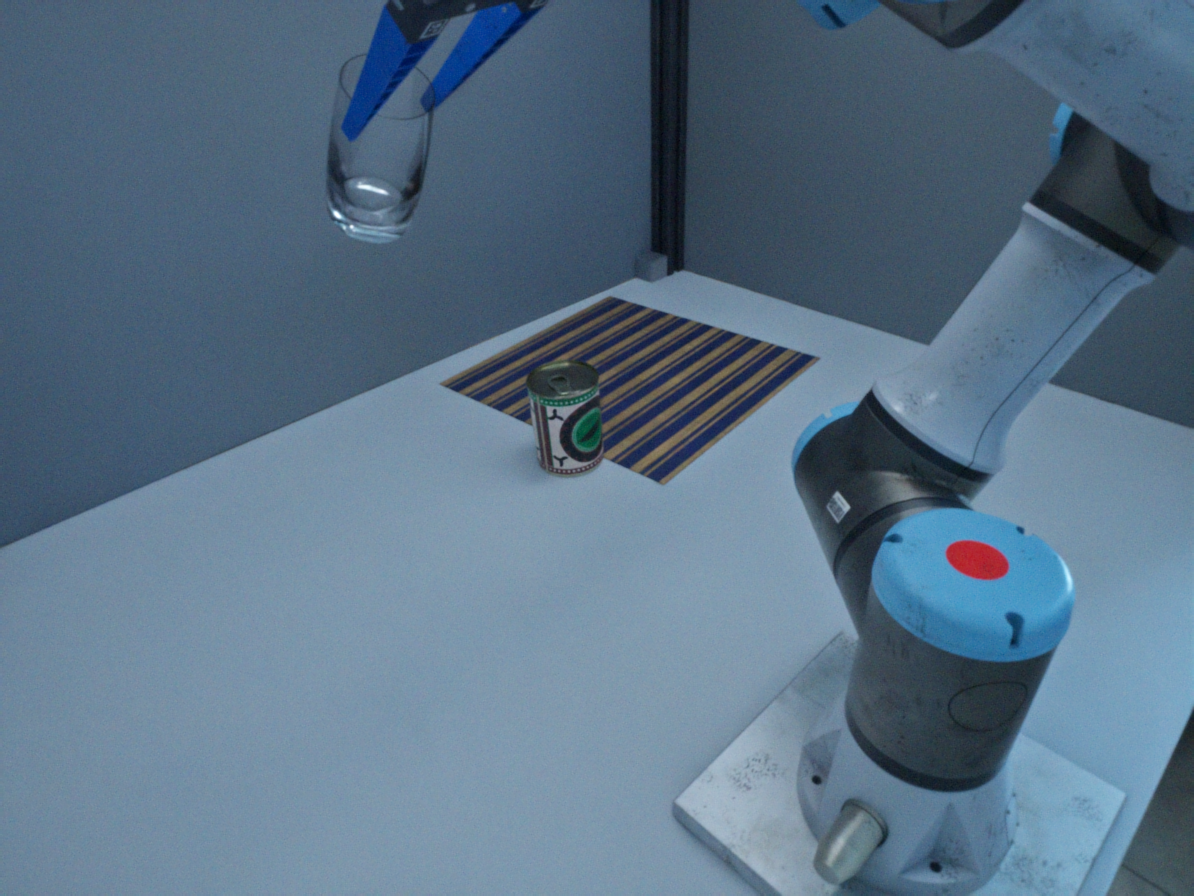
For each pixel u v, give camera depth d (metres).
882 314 1.059
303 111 0.804
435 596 0.678
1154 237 0.365
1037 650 0.343
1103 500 0.745
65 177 0.682
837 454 0.476
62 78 0.653
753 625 0.633
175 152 0.735
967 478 0.437
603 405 0.933
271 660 0.625
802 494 0.512
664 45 1.083
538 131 1.024
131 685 0.609
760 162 1.098
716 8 1.044
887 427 0.445
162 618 0.669
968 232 0.928
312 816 0.511
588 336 1.093
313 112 0.811
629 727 0.558
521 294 1.114
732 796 0.492
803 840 0.466
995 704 0.362
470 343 1.083
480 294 1.062
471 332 1.077
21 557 0.746
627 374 0.995
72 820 0.515
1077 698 0.560
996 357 0.413
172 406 0.827
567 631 0.637
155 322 0.782
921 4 0.245
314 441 0.898
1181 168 0.280
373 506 0.790
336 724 0.571
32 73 0.638
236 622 0.662
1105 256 0.373
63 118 0.664
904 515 0.417
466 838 0.494
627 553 0.713
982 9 0.239
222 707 0.588
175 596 0.692
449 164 0.950
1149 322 0.828
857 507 0.441
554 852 0.484
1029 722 0.545
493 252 1.050
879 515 0.426
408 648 0.629
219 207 0.783
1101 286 0.385
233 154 0.772
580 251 1.164
